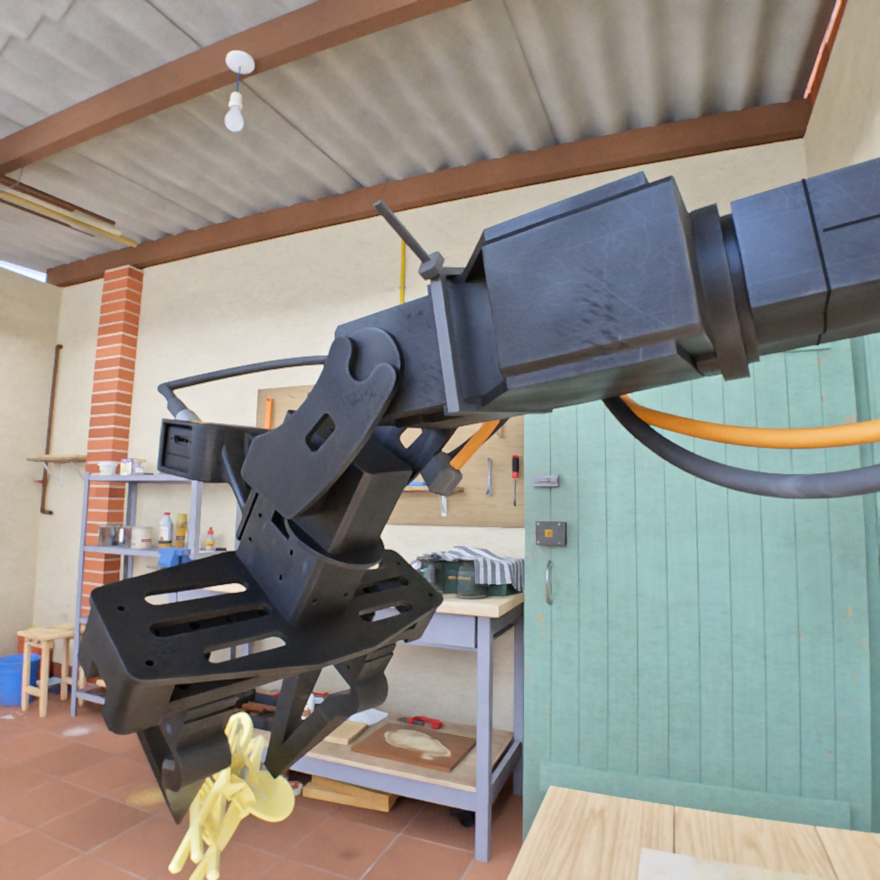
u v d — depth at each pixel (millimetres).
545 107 2363
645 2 1722
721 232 127
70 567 3612
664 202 111
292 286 3163
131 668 160
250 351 3224
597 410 1939
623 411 172
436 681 2580
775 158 2279
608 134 2493
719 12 1798
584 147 2524
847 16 1602
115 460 3429
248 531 227
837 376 1672
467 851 1897
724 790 1642
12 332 3650
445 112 2360
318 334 3055
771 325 132
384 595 253
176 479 2876
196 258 3485
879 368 1645
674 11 1814
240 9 1734
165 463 259
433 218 2868
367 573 263
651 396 1877
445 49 1951
